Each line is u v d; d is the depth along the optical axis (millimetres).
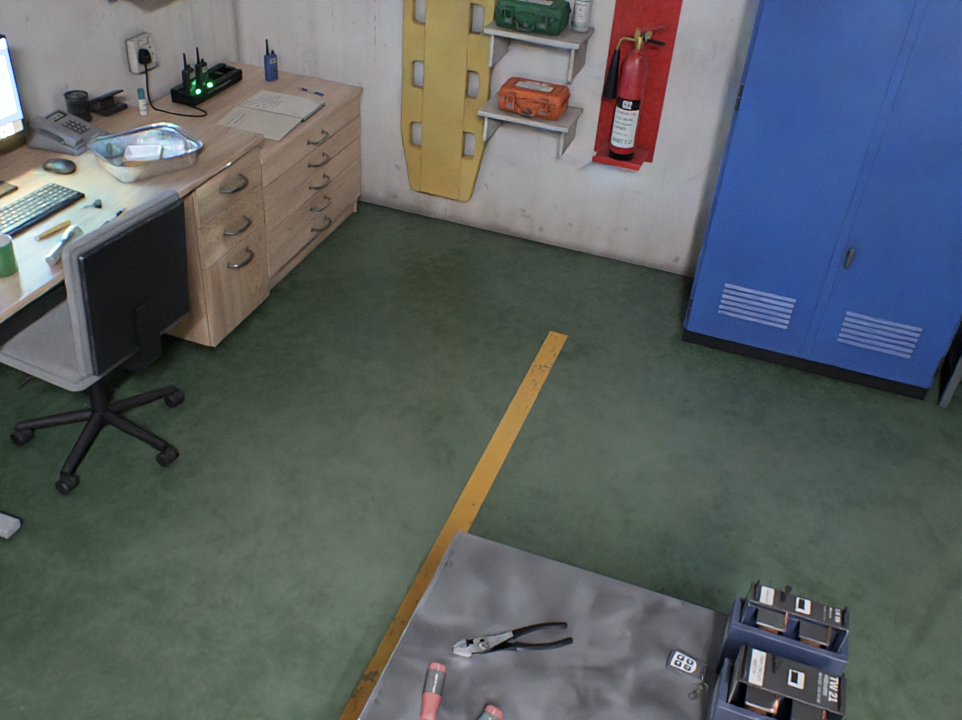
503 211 4418
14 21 3134
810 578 2847
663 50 3765
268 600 2648
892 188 3185
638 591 1667
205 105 3920
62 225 2796
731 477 3191
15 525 2768
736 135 3269
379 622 2612
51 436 3135
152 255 2658
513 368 3613
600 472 3168
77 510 2875
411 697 1465
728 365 3723
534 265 4259
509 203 4384
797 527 3019
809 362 3694
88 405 3275
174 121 3494
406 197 4560
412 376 3531
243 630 2561
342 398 3398
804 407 3534
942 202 3154
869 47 2975
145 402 3192
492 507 3002
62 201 2900
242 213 3489
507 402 3441
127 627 2544
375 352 3639
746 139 3264
